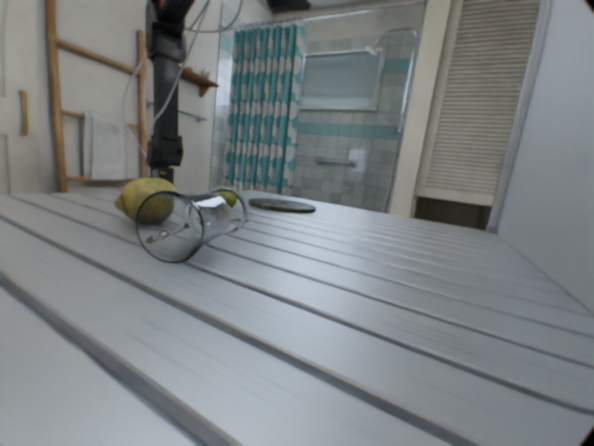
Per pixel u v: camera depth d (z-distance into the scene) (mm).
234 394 130
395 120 2361
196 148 2187
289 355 166
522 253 530
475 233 744
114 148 1528
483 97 1645
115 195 654
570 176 399
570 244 358
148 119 1777
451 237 635
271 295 244
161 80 676
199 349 159
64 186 1338
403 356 175
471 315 244
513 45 1556
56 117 1284
